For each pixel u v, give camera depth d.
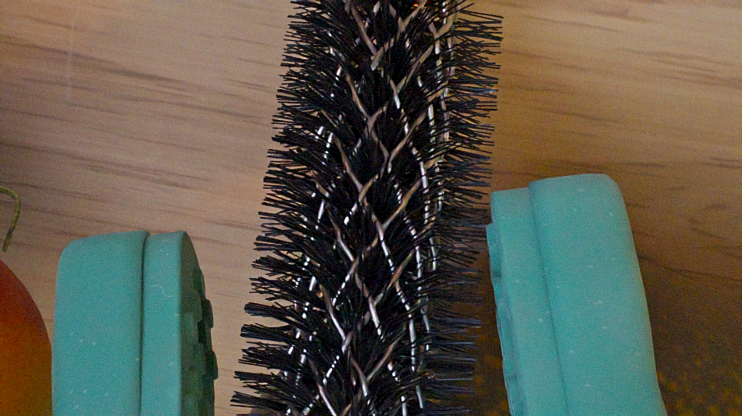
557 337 0.151
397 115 0.168
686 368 0.202
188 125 0.220
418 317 0.164
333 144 0.170
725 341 0.209
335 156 0.171
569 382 0.148
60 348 0.156
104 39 0.207
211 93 0.214
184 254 0.163
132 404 0.151
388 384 0.172
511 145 0.217
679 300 0.212
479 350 0.198
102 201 0.237
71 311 0.158
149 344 0.155
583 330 0.151
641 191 0.223
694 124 0.210
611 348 0.150
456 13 0.181
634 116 0.210
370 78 0.169
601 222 0.158
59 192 0.236
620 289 0.154
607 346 0.150
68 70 0.212
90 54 0.209
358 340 0.163
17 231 0.246
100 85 0.214
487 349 0.198
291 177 0.169
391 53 0.176
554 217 0.159
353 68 0.170
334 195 0.164
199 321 0.167
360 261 0.159
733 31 0.195
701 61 0.200
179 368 0.153
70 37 0.207
